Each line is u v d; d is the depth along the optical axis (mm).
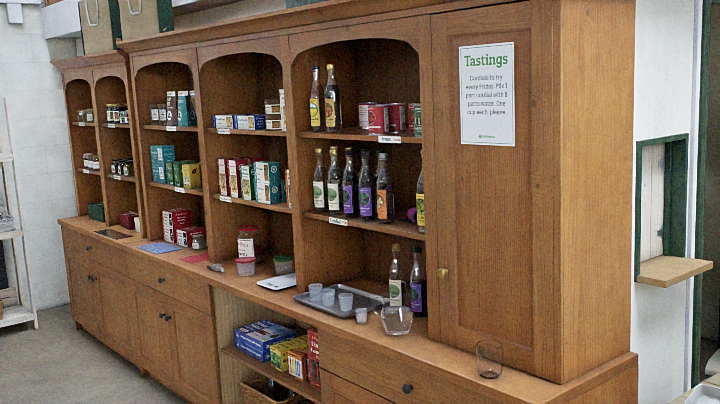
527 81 2017
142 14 3926
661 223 2627
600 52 2030
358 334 2567
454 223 2316
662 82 2415
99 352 4920
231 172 3515
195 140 4456
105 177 4828
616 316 2225
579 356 2116
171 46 3722
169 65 4315
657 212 2600
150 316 4154
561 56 1917
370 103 2980
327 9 2608
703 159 2626
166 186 4103
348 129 3009
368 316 2757
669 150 2573
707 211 4517
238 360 3433
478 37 2133
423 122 2357
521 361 2174
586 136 2027
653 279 2370
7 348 5093
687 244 2638
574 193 2018
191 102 3946
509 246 2147
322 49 3029
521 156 2066
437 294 2424
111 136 4827
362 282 3223
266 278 3369
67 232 5175
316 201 2983
